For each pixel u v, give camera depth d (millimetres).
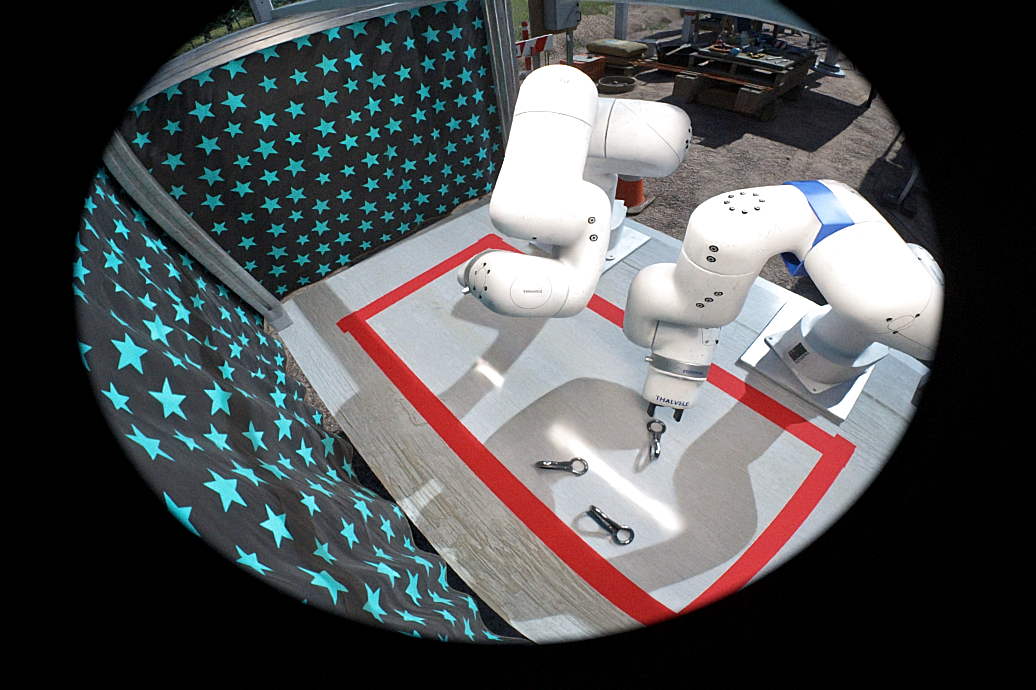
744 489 444
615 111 385
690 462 480
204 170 536
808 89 3336
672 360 469
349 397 605
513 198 337
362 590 229
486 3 626
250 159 572
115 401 191
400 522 438
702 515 430
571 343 637
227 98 492
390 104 682
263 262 708
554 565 409
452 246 854
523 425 545
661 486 463
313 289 799
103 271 289
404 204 845
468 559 423
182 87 438
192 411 273
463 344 658
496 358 631
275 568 185
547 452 513
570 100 321
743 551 388
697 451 489
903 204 1872
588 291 378
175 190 521
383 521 396
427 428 555
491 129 880
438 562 401
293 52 512
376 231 844
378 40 585
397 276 801
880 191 2048
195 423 266
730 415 519
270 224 663
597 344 631
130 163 417
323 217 737
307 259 761
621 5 4043
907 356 536
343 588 211
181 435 235
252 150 565
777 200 288
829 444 464
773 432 491
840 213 265
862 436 461
